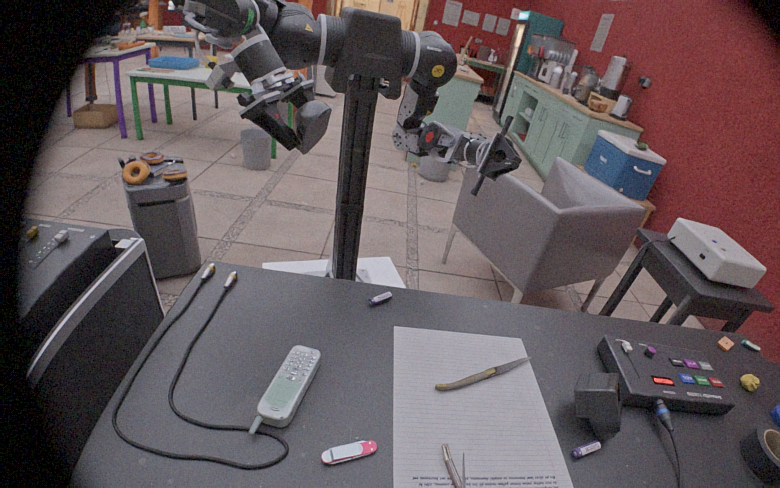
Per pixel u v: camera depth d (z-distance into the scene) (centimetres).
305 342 60.9
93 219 187.5
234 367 53.8
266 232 215.4
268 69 46.1
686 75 279.0
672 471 55.5
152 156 152.3
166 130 309.3
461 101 335.2
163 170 151.3
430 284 210.5
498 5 691.6
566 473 51.9
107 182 221.0
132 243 55.4
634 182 289.0
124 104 348.2
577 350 74.8
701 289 103.0
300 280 73.0
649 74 327.2
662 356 72.9
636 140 338.8
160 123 320.5
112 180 224.4
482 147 75.1
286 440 47.0
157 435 42.7
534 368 68.0
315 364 55.1
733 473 57.0
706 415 67.3
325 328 64.3
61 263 43.4
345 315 68.0
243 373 53.3
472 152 76.6
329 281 74.8
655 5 319.7
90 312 45.7
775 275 194.1
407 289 78.4
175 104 372.8
